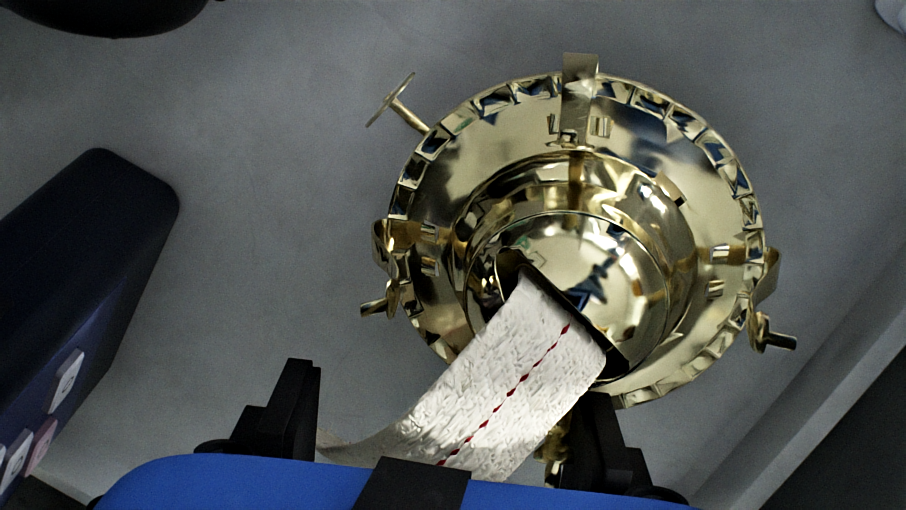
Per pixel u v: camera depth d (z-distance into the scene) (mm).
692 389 263
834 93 222
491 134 214
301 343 278
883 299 227
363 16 234
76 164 248
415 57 237
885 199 231
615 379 212
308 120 249
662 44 225
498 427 196
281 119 250
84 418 306
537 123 210
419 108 242
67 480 295
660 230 205
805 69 221
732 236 215
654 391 236
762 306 249
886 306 227
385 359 276
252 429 206
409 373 277
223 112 251
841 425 353
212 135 255
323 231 262
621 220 198
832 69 220
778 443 247
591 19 225
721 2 218
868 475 318
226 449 189
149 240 246
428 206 224
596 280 193
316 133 250
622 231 196
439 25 232
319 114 247
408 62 238
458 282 222
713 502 260
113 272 228
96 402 302
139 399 298
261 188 259
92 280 219
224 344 283
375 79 241
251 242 267
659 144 208
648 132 208
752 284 220
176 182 263
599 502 152
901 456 306
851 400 237
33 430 223
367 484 146
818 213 236
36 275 209
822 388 238
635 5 222
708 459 270
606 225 196
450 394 194
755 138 231
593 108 208
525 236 197
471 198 215
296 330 277
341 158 252
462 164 217
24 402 199
